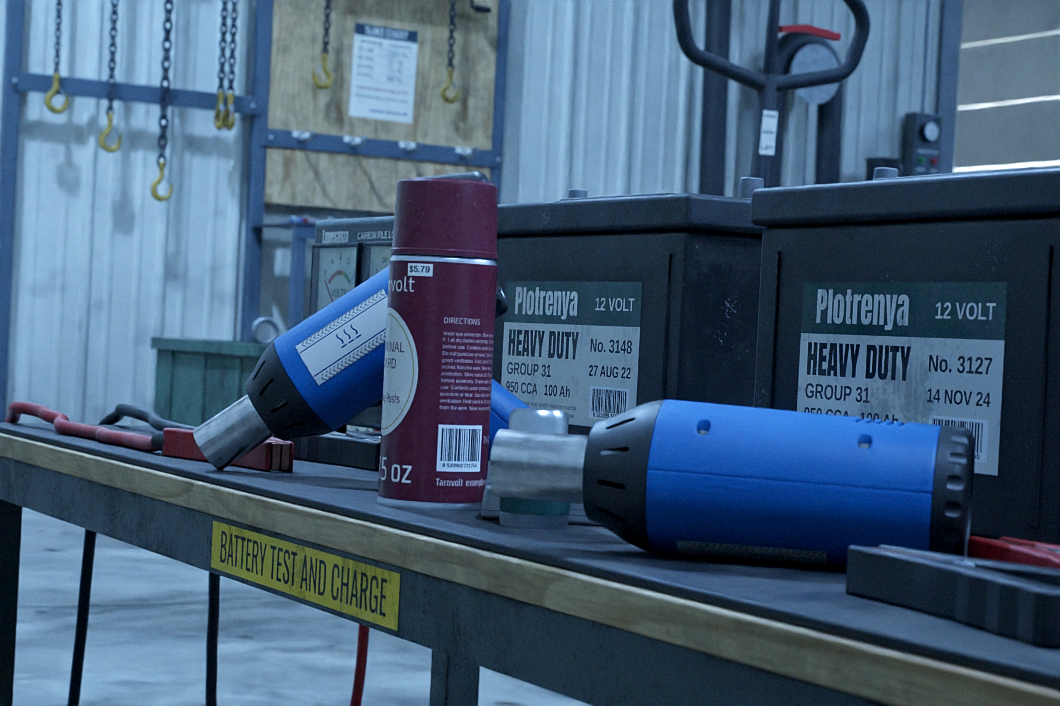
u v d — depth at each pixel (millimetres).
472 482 1261
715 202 1536
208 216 7047
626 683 961
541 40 7641
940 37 8521
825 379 1379
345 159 7200
